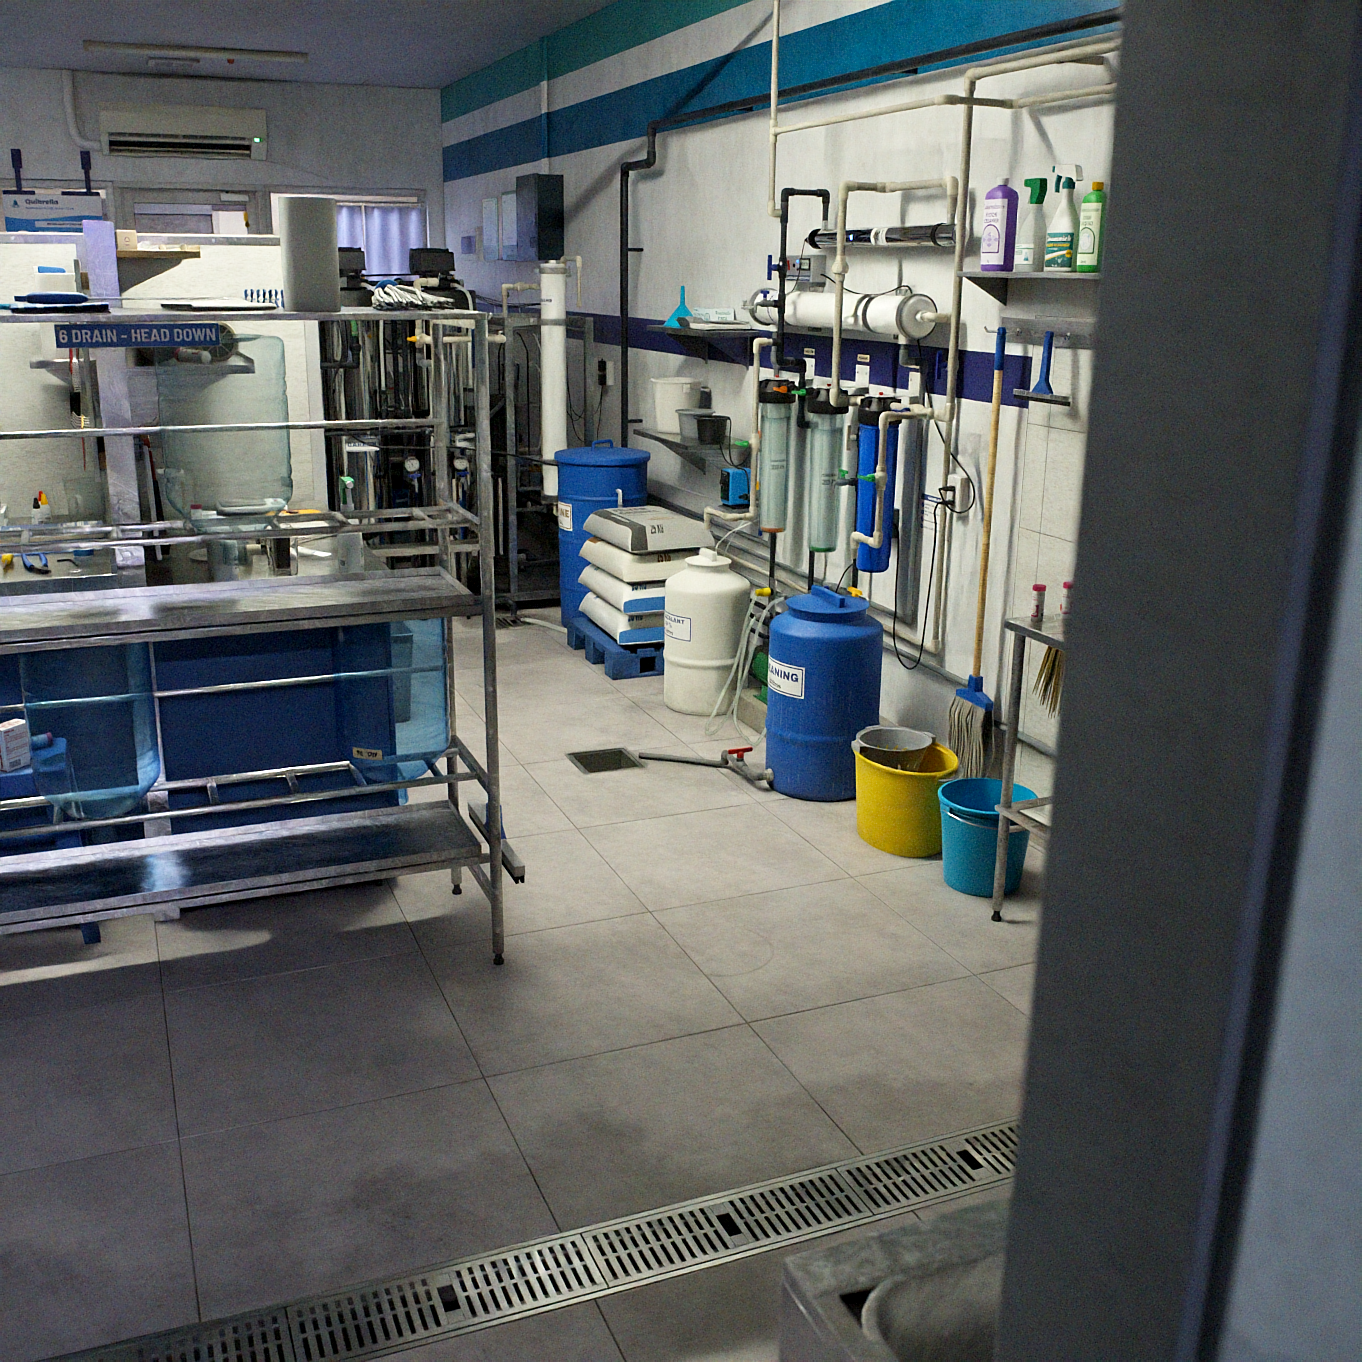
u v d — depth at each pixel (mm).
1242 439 429
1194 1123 462
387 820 3476
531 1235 2387
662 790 4455
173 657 3367
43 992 3158
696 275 5982
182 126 9017
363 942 3422
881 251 4576
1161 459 463
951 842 3724
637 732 5011
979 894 3717
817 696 4276
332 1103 2758
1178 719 468
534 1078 2856
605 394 7201
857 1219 2438
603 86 6795
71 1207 2433
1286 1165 381
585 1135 2669
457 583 3236
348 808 3643
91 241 3044
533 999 3167
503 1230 2398
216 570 3392
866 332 4717
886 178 4502
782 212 4693
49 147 8941
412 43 7796
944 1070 2903
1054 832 538
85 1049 2930
